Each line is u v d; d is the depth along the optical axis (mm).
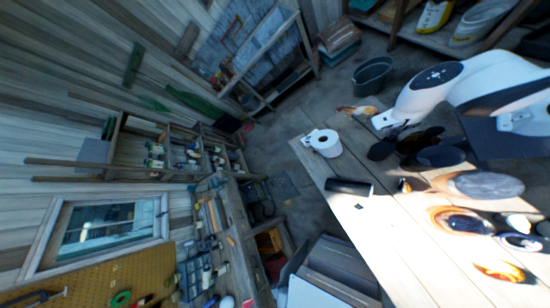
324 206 1477
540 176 796
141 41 1335
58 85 1222
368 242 587
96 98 1399
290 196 1741
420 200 519
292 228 1650
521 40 750
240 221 1133
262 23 1378
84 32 1190
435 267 469
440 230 469
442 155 440
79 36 1204
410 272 500
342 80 1617
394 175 576
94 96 1397
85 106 1280
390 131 454
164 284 911
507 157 479
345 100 1552
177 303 940
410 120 368
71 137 1073
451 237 460
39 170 864
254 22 1400
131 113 1225
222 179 1143
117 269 842
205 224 1171
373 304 589
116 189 1083
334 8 1483
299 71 1682
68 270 736
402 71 1284
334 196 701
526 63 223
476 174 354
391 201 567
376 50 1453
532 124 430
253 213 2067
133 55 1407
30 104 1016
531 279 370
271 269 1331
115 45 1315
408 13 1177
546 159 794
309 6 1414
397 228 542
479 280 415
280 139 2017
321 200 1508
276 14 1321
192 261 1060
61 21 1105
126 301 797
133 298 821
